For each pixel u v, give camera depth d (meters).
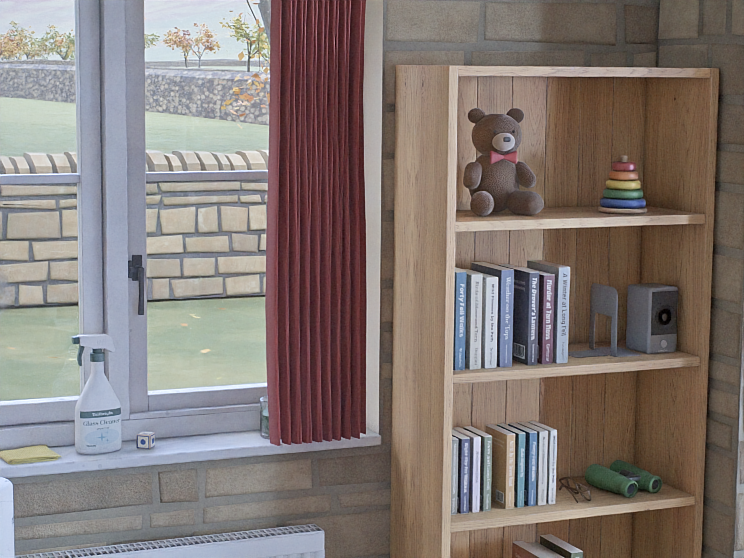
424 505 3.754
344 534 3.906
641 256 4.113
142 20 3.719
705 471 3.963
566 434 4.095
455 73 3.543
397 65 3.788
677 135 3.941
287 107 3.614
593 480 3.988
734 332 3.828
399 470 3.878
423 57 3.831
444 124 3.569
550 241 4.007
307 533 3.758
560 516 3.796
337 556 3.906
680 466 3.991
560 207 3.995
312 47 3.618
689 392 3.941
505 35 3.907
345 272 3.716
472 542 4.028
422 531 3.771
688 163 3.903
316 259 3.679
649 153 4.058
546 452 3.830
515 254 3.973
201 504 3.757
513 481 3.805
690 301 3.921
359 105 3.734
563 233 4.019
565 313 3.778
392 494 3.923
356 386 3.764
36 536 3.611
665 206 4.003
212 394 3.899
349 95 3.699
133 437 3.809
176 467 3.721
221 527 3.783
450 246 3.591
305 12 3.601
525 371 3.710
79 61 3.676
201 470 3.746
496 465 3.839
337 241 3.692
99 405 3.662
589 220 3.726
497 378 3.684
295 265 3.660
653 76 3.745
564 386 4.075
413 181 3.733
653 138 4.039
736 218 3.801
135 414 3.804
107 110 3.688
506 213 3.816
